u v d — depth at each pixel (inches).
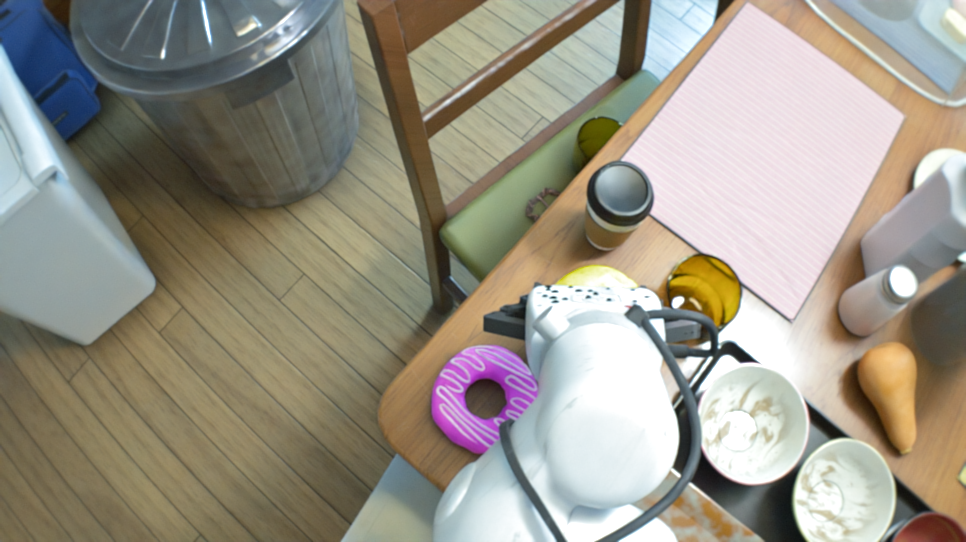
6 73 40.53
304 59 46.18
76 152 64.06
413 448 28.87
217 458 55.34
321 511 54.23
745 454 28.06
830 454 27.27
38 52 55.96
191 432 55.94
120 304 56.79
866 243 31.11
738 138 33.36
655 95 34.16
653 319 20.17
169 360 57.80
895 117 34.05
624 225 27.90
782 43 35.28
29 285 45.31
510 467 14.80
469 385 29.10
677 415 29.09
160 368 57.57
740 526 26.59
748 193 32.45
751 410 28.64
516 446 15.19
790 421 27.54
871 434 29.02
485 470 15.57
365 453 55.73
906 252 27.69
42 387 56.75
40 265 44.72
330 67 50.58
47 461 54.72
